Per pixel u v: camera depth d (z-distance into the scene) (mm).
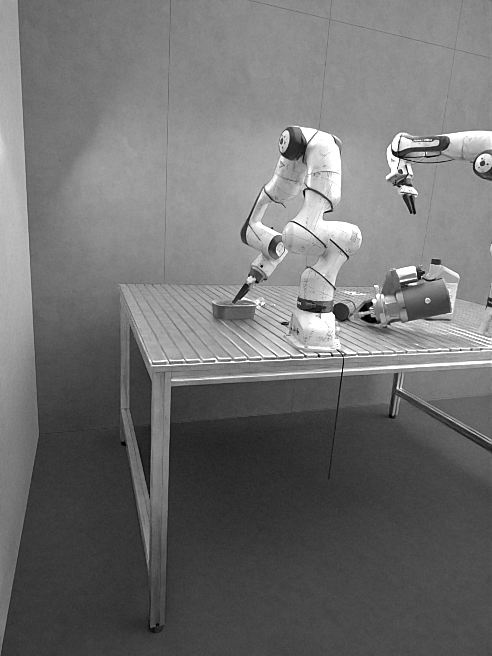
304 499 2175
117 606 1520
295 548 1845
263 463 2471
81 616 1473
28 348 2217
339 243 1394
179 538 1859
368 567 1767
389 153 2066
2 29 1634
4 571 1432
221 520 1986
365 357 1405
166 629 1448
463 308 2316
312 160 1399
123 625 1451
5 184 1637
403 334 1672
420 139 1866
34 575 1624
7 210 1670
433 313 1653
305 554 1816
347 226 1405
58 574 1636
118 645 1383
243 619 1502
